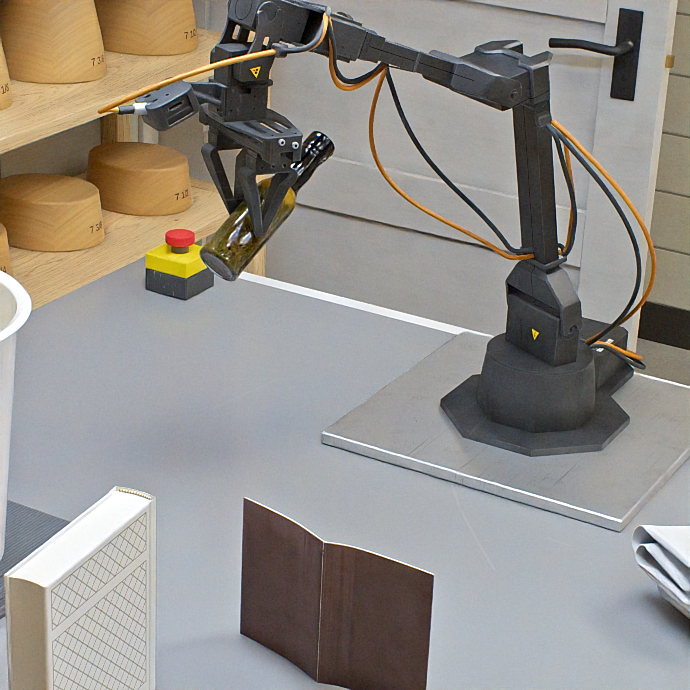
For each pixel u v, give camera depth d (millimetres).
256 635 1634
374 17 3147
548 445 1984
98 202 2909
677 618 1707
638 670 1622
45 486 1893
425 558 1790
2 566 1732
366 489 1919
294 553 1564
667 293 4342
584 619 1698
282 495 1898
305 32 1688
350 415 2053
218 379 2162
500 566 1782
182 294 2387
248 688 1568
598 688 1592
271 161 1643
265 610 1615
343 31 1674
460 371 2181
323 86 3246
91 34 2774
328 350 2258
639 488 1919
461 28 3071
